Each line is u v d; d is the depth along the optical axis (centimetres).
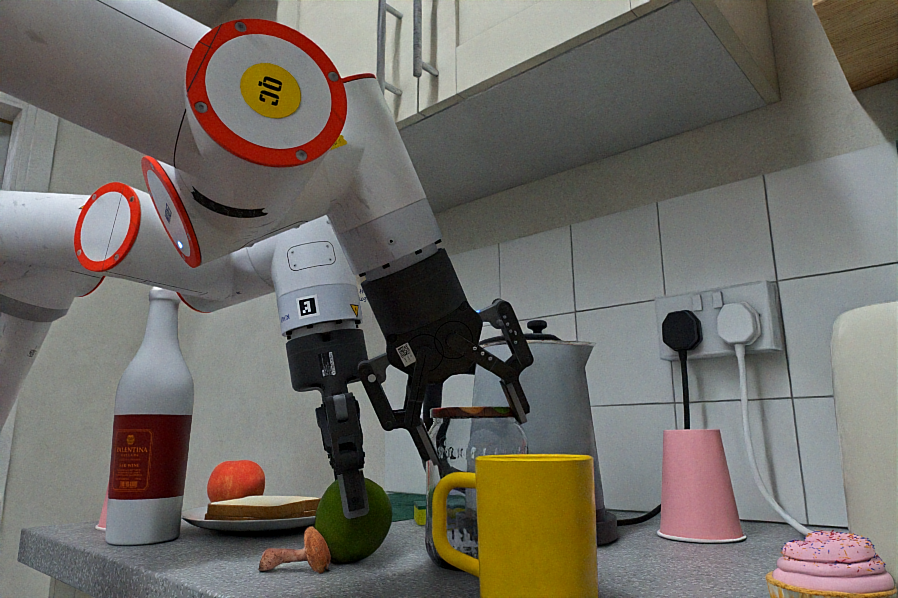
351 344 56.9
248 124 29.8
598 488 65.3
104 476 188.1
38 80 28.6
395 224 45.7
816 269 76.4
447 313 47.7
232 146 29.2
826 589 31.0
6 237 59.9
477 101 82.7
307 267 56.7
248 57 30.5
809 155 79.8
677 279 88.1
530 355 51.2
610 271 95.5
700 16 66.0
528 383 65.5
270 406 153.6
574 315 98.5
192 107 28.7
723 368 81.9
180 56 29.6
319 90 31.9
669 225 90.2
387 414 49.8
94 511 184.5
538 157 99.8
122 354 197.5
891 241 71.5
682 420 84.4
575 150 97.4
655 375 88.0
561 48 71.6
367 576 49.3
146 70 29.1
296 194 36.9
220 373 172.9
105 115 29.9
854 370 38.1
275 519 67.5
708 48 71.6
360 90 44.9
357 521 53.1
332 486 55.8
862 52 69.1
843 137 77.5
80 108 29.7
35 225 57.5
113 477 65.2
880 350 36.9
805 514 72.9
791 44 83.5
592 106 84.2
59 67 28.2
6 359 82.9
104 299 196.0
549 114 86.3
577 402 66.5
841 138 77.6
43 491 175.5
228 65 29.9
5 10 26.9
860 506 37.0
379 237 45.7
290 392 148.8
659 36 69.3
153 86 29.3
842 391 39.2
